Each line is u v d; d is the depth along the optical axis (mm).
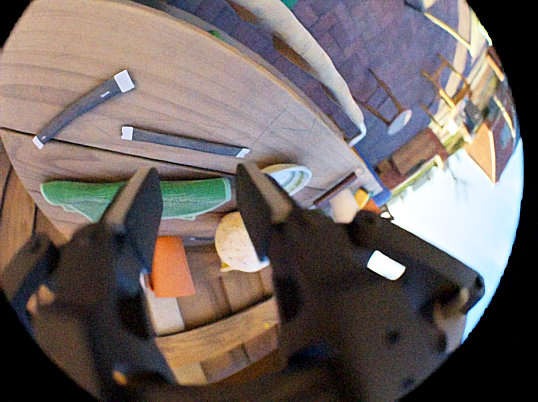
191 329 342
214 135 134
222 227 263
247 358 379
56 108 55
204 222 319
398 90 1264
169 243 335
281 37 138
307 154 204
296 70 933
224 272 534
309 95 1141
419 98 1467
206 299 469
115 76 63
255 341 440
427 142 2386
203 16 540
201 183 164
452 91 1440
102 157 108
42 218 228
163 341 259
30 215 183
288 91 118
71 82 51
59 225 170
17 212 135
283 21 104
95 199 118
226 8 534
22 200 168
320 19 637
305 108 135
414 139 2666
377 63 941
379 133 2002
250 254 234
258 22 126
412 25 550
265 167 201
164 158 137
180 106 101
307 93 1120
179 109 103
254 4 88
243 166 68
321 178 296
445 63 686
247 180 59
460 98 625
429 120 2249
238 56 85
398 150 2991
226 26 615
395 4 438
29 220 173
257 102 117
